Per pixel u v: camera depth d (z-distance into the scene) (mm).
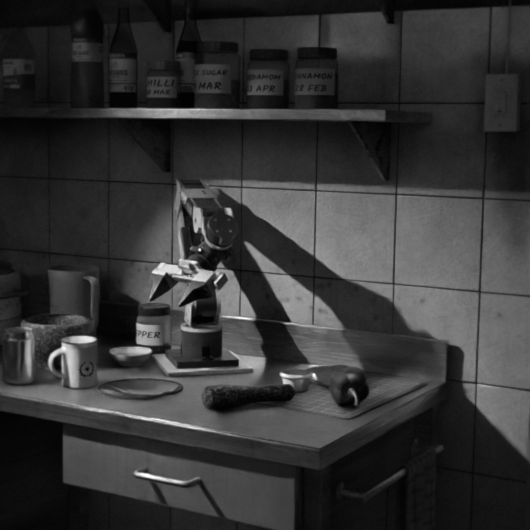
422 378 2399
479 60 2297
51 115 2565
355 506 2541
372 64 2418
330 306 2526
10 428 2675
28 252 2972
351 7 2431
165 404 2139
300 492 1923
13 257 3000
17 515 2720
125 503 2883
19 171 2961
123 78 2579
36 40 2890
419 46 2360
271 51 2346
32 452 2752
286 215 2561
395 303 2443
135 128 2577
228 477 1977
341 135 2472
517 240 2291
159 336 2585
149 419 2037
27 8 2894
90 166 2838
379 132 2356
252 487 1954
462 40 2311
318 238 2525
